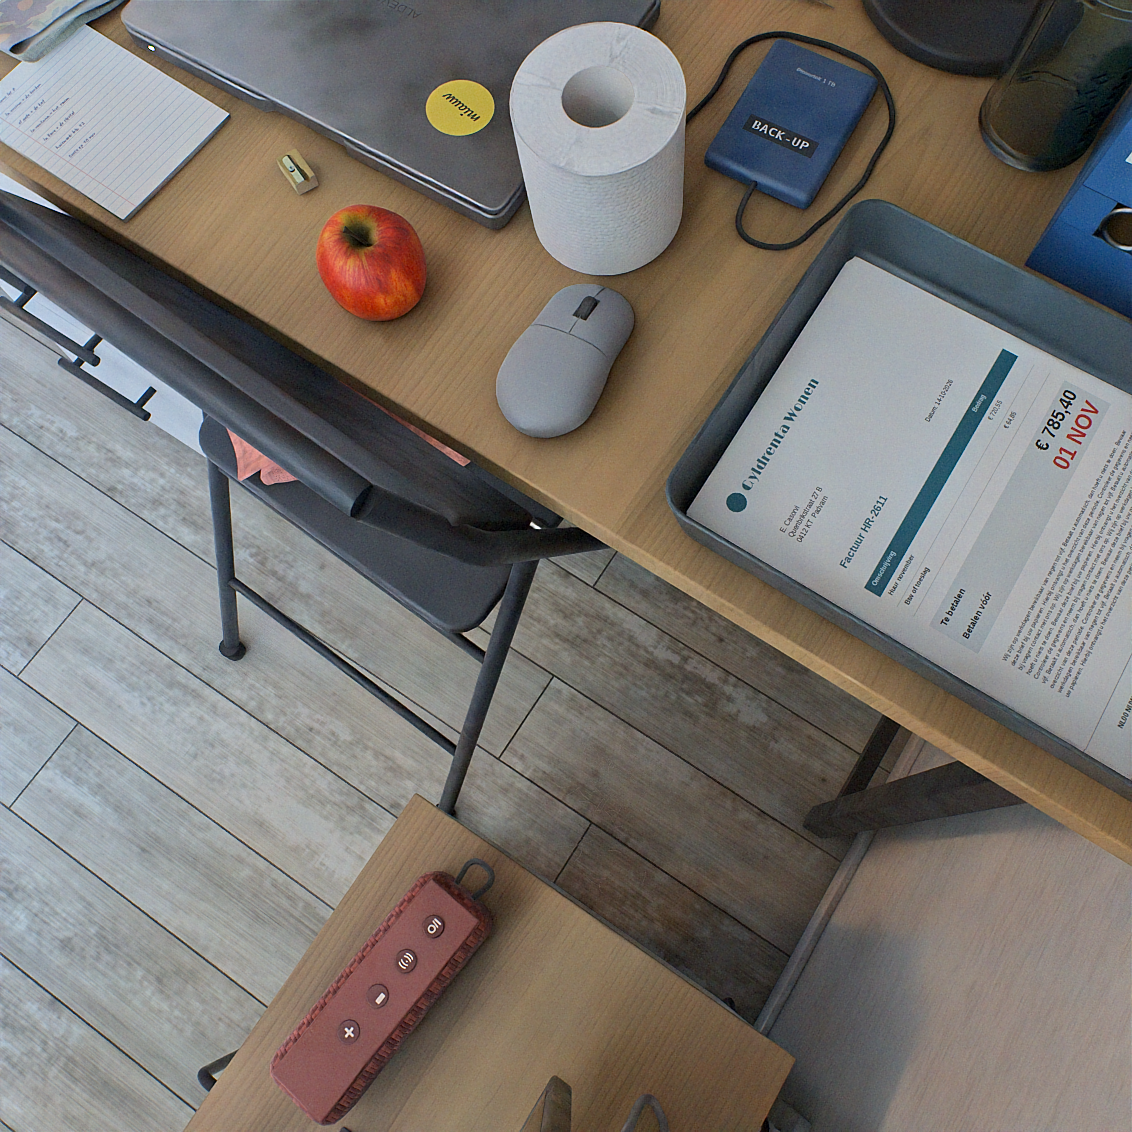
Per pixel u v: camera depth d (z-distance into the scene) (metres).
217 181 0.664
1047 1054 0.562
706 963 1.193
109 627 1.331
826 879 1.223
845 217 0.598
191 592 1.346
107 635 1.328
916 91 0.683
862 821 1.007
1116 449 0.587
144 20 0.679
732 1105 0.701
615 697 1.296
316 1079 0.647
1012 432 0.592
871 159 0.661
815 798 1.253
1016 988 0.640
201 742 1.282
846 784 1.144
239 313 0.646
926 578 0.563
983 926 0.745
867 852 1.183
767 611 0.567
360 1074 0.650
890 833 1.136
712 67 0.691
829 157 0.648
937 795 0.774
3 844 1.244
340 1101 0.645
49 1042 1.172
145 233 0.651
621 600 1.337
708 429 0.559
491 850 0.757
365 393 0.633
